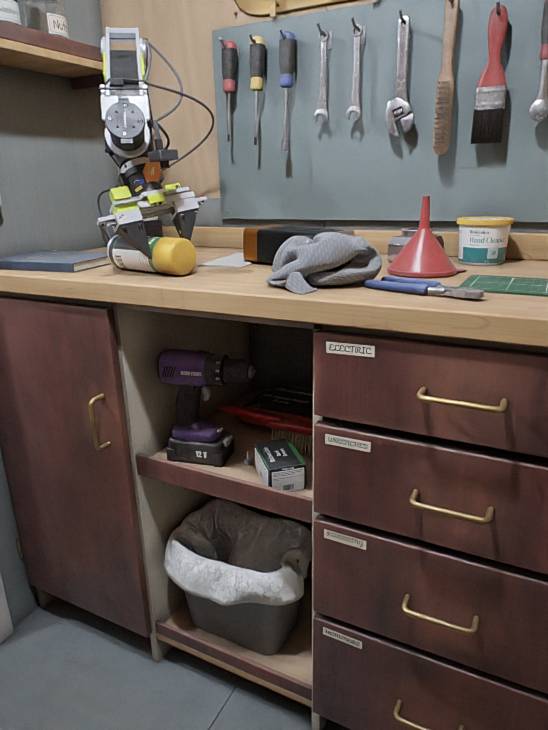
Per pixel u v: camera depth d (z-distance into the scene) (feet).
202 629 3.916
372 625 2.853
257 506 3.076
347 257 2.563
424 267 2.842
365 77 3.517
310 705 3.366
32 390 3.606
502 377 2.165
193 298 2.720
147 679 3.855
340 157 3.746
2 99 3.674
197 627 3.935
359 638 2.922
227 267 3.371
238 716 3.571
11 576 4.253
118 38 3.387
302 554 3.606
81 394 3.386
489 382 2.195
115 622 3.969
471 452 2.336
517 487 2.270
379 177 3.665
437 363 2.272
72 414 3.485
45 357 3.442
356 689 3.045
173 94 4.249
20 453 3.890
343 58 3.545
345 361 2.468
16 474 3.995
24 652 4.102
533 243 3.334
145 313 3.345
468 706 2.721
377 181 3.679
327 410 2.589
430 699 2.820
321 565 2.893
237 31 3.818
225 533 4.123
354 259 2.691
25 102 3.833
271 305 2.523
